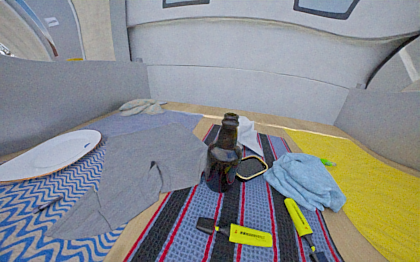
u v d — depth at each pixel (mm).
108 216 170
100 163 285
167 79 1275
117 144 366
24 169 206
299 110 1097
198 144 400
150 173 254
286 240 157
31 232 131
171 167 284
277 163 296
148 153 340
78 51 1027
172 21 969
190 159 318
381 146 396
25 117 280
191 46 1053
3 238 128
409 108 346
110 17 791
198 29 965
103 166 275
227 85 1160
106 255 124
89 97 507
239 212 204
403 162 341
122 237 151
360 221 168
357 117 536
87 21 832
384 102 401
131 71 737
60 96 375
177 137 435
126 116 597
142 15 927
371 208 190
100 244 134
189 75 1198
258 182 269
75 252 119
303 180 220
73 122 450
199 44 1029
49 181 203
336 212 188
